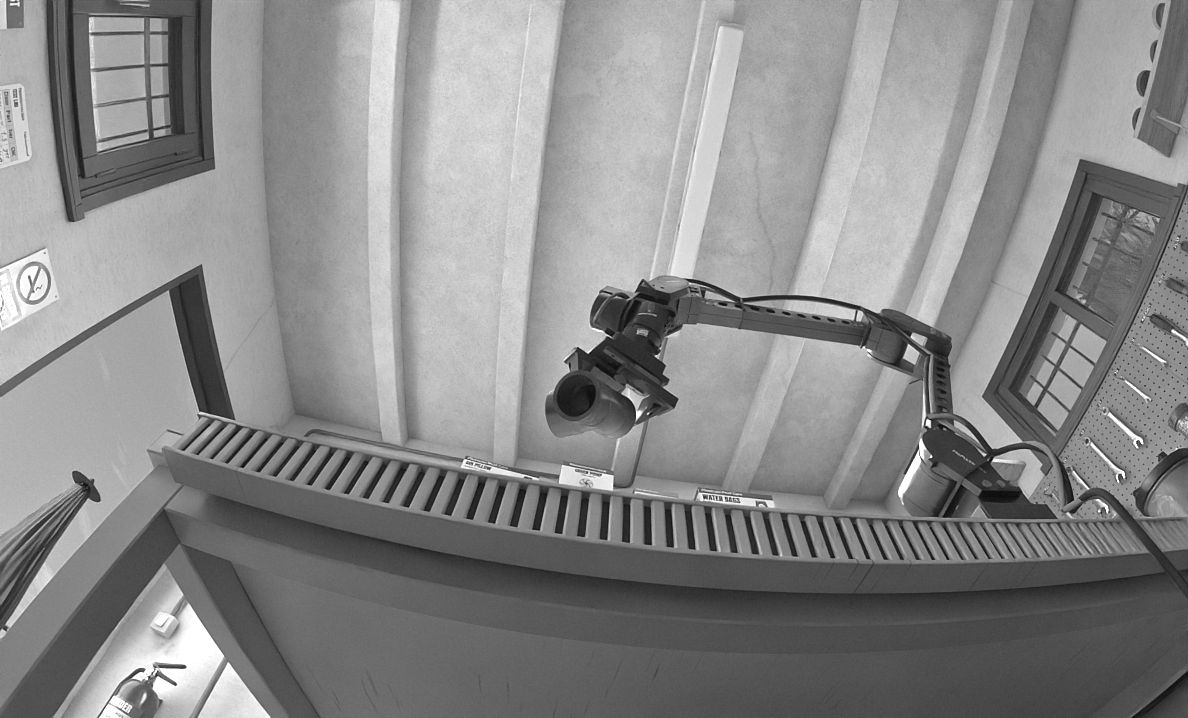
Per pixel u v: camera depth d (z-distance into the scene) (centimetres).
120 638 126.7
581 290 220.9
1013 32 148.9
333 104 185.8
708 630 28.0
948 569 27.7
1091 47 140.2
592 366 68.3
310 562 27.2
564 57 177.1
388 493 28.0
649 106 184.6
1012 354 186.4
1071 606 28.5
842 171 182.0
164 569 157.2
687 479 267.3
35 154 86.6
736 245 208.5
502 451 251.2
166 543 26.8
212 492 27.5
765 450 256.7
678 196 190.7
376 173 189.9
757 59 173.8
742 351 231.0
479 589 27.4
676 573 27.8
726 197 199.5
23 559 217.1
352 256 217.2
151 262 142.6
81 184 106.1
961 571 27.8
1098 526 31.2
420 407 253.6
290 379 250.4
